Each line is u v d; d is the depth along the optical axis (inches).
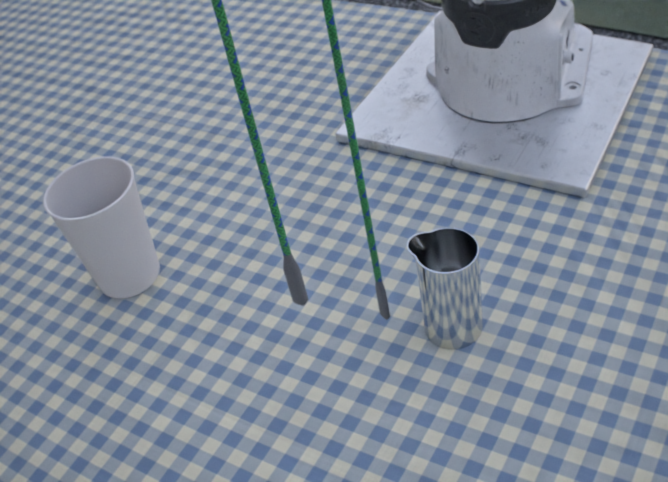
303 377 27.36
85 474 25.77
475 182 33.02
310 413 26.26
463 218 31.64
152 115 40.46
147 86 42.59
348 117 21.50
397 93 37.50
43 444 26.88
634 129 33.88
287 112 38.68
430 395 26.03
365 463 24.60
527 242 30.17
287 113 38.62
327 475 24.50
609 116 33.95
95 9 50.81
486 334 27.43
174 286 31.46
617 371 25.44
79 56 46.48
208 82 41.82
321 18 44.82
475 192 32.59
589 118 34.06
